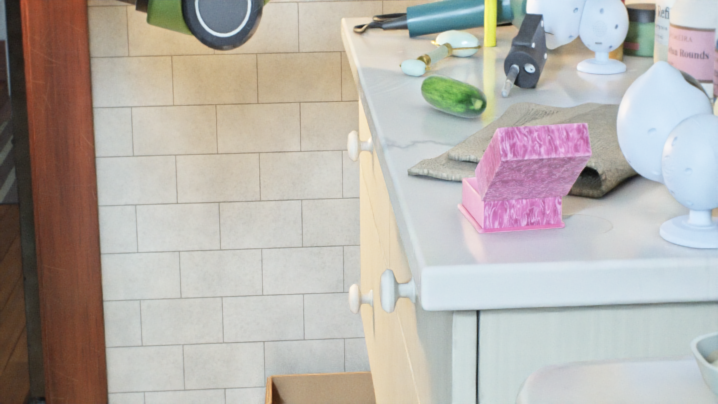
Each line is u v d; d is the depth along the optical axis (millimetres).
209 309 2431
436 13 1778
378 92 1461
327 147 2382
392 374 1478
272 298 2435
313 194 2398
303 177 2390
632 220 1008
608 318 948
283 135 2371
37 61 2302
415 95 1444
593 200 1059
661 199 1059
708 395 738
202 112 2352
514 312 942
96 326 2411
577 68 1572
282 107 2361
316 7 2327
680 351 958
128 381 2449
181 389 2460
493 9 1713
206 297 2425
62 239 2372
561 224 990
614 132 1230
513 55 1443
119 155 2358
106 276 2404
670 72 978
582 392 744
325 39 2340
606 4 1532
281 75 2348
